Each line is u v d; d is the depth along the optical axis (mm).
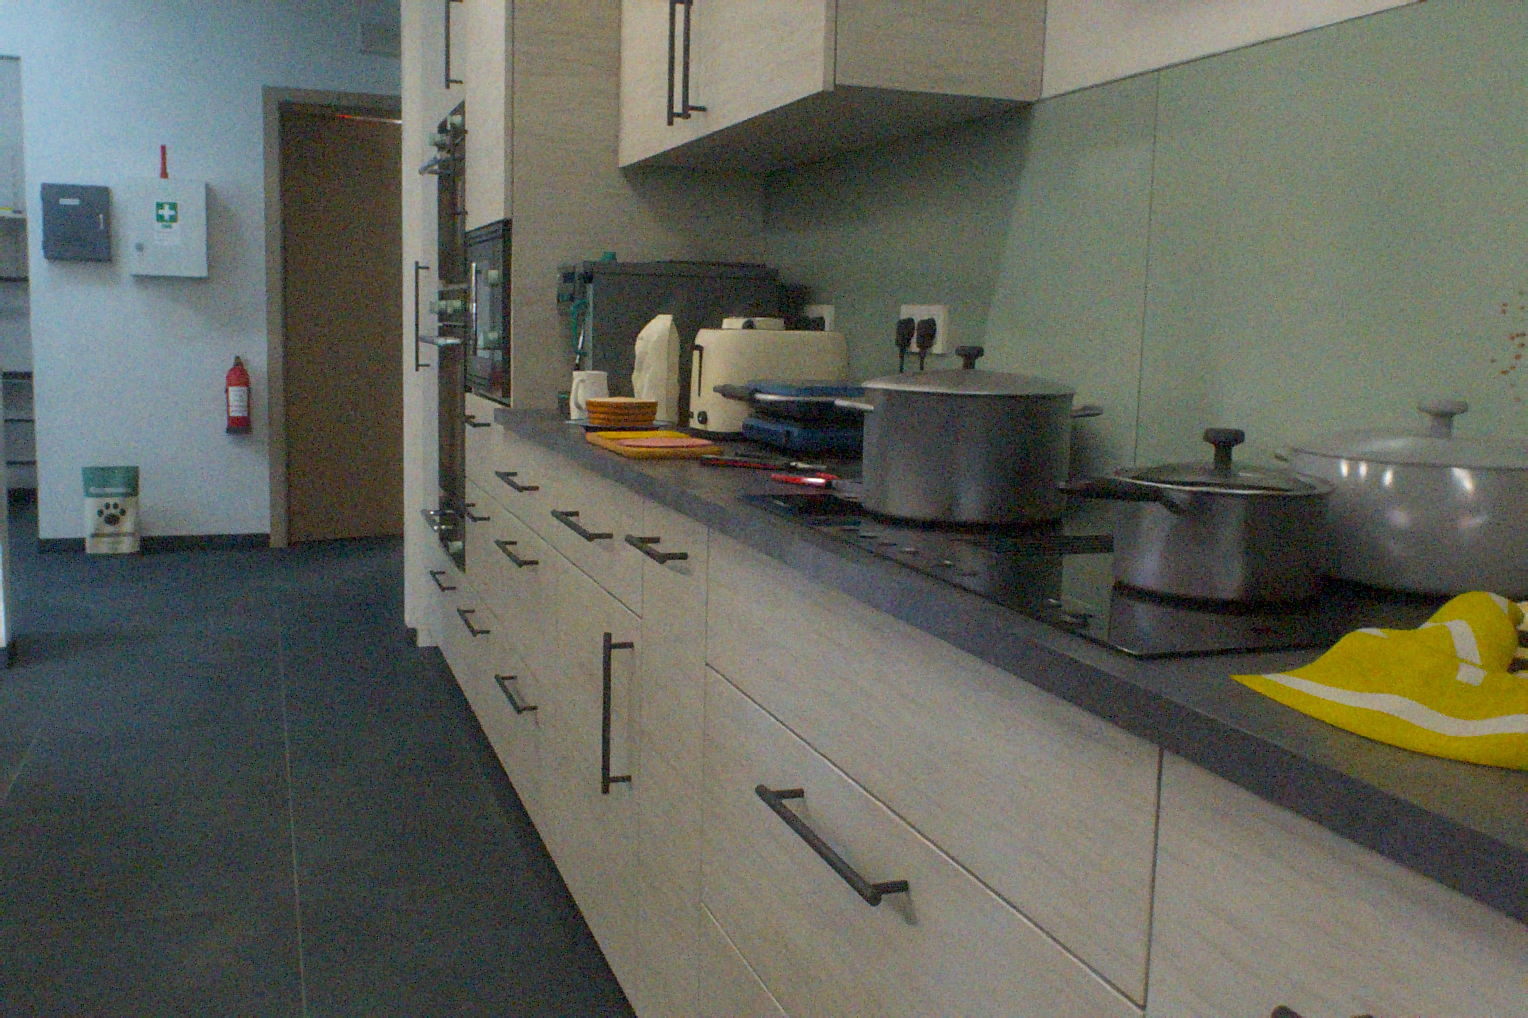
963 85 2042
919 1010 1157
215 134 6267
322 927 2548
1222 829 786
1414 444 1116
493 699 3279
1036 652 933
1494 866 588
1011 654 964
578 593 2376
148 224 6092
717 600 1651
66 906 2608
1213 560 1046
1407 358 1422
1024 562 1220
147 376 6302
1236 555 1041
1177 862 825
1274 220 1604
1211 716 762
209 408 6406
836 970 1325
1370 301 1467
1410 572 1098
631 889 2066
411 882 2760
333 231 6640
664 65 2725
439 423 4166
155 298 6271
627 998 2314
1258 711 774
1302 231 1561
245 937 2500
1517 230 1295
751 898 1554
